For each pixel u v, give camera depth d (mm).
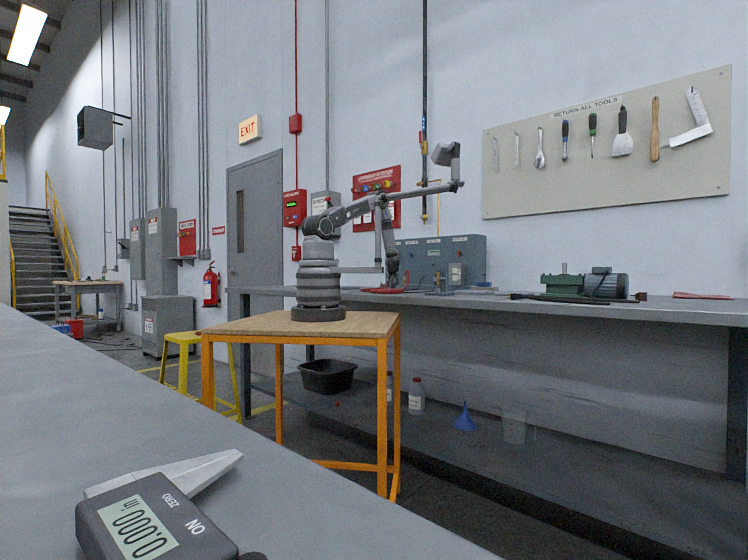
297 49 3093
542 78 1840
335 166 2821
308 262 1288
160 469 157
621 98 1614
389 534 130
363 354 2667
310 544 126
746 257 1383
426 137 2240
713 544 1027
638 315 984
